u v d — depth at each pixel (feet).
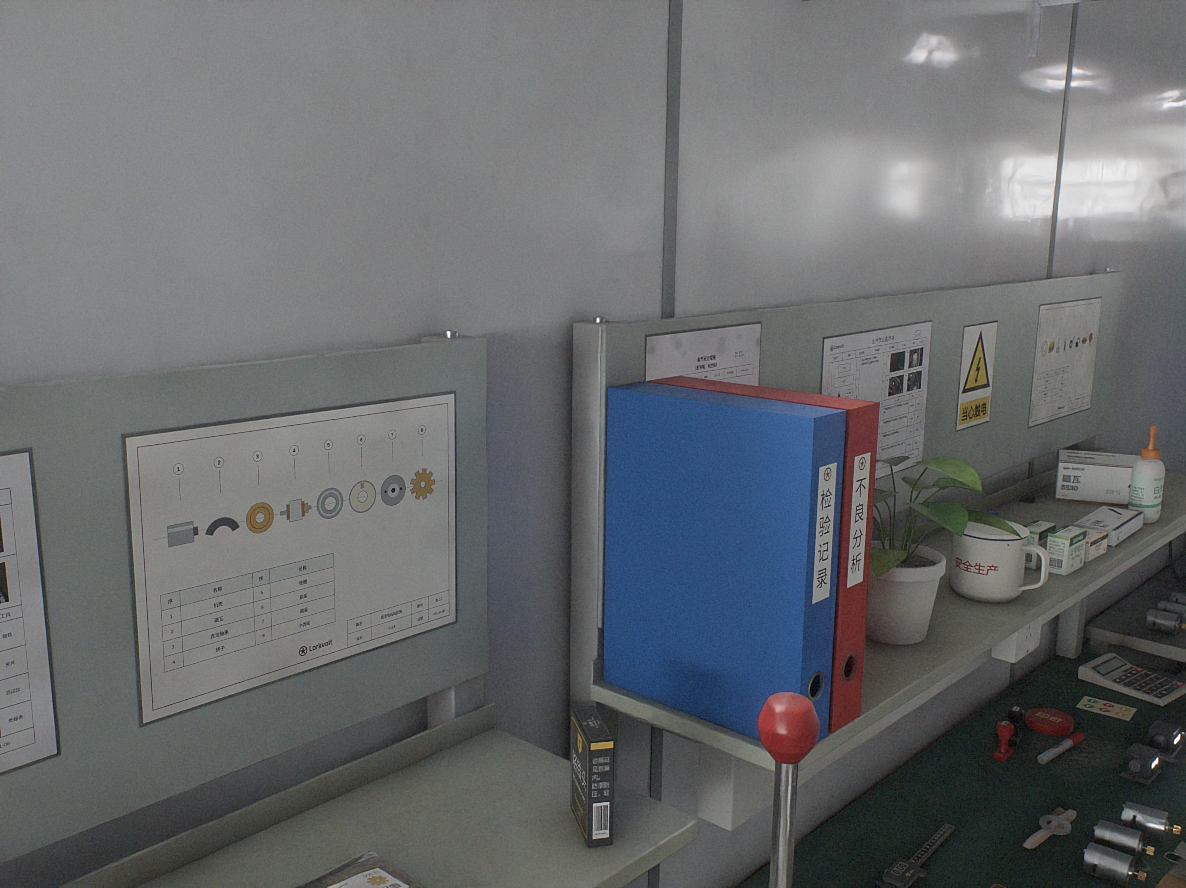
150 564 2.685
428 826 3.073
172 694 2.777
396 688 3.311
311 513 2.999
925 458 5.667
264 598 2.930
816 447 3.315
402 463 3.200
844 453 3.464
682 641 3.738
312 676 3.083
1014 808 5.916
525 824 3.088
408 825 3.077
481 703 3.611
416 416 3.213
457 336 3.374
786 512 3.392
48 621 2.528
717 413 3.509
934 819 5.797
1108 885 5.262
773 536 3.435
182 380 2.679
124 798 2.729
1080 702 7.194
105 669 2.645
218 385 2.750
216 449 2.767
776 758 2.255
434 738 3.463
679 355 4.067
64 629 2.560
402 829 3.057
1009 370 6.277
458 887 2.803
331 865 2.890
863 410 3.489
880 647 4.361
